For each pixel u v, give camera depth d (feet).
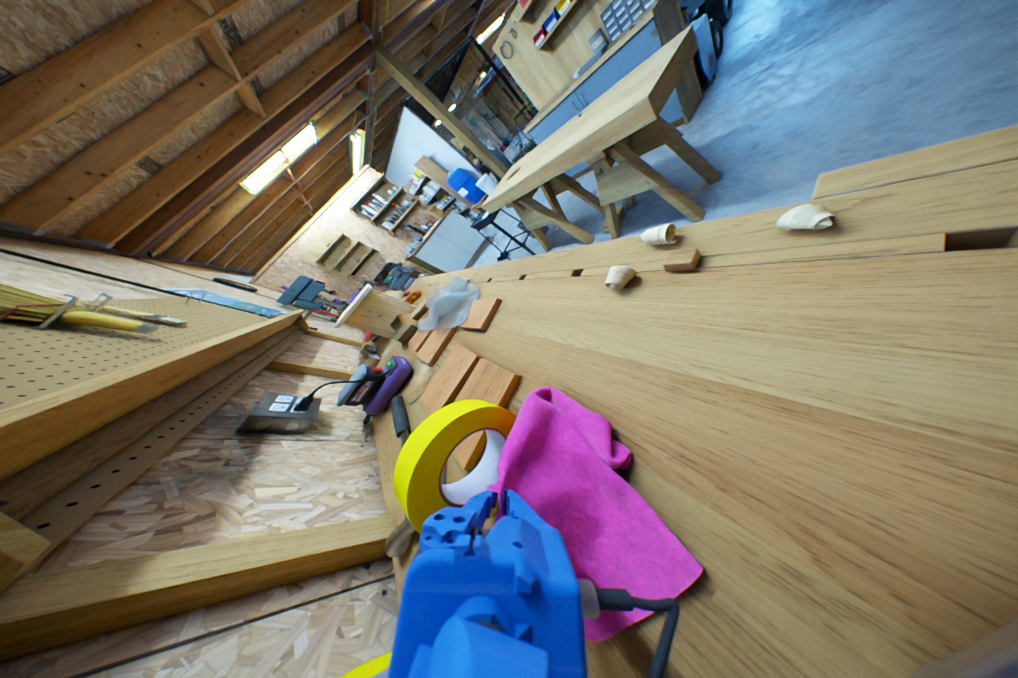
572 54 6.294
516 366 1.146
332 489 1.265
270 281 9.071
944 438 0.363
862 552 0.355
